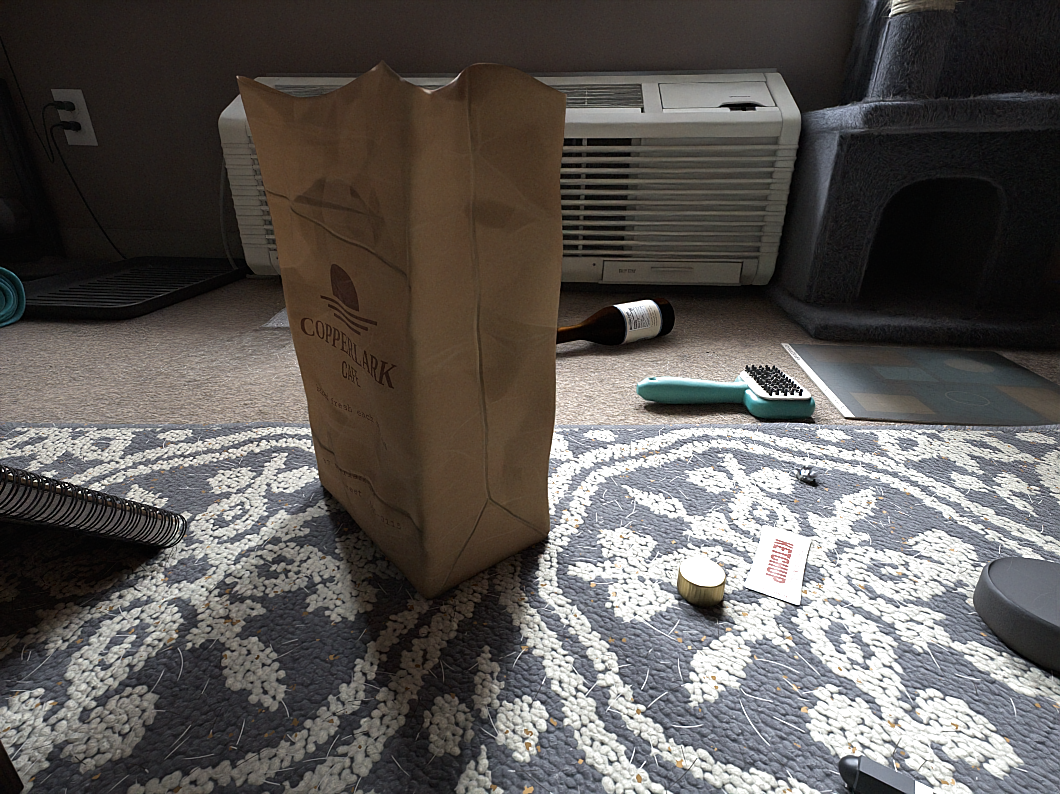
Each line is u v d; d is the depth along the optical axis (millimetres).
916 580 393
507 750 281
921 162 886
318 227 353
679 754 280
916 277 1188
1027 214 895
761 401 630
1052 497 487
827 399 690
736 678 319
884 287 1095
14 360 809
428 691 311
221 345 874
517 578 392
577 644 339
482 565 392
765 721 296
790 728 293
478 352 346
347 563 406
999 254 913
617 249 1132
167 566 405
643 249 1111
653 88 1096
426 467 330
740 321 1002
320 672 323
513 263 332
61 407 666
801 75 1180
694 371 776
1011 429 592
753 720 297
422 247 286
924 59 774
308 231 361
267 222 1155
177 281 1268
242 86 347
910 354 830
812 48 1161
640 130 1021
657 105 1046
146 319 1003
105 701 308
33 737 291
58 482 332
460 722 294
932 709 304
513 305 340
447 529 363
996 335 859
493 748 282
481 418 359
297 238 374
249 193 1128
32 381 738
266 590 382
